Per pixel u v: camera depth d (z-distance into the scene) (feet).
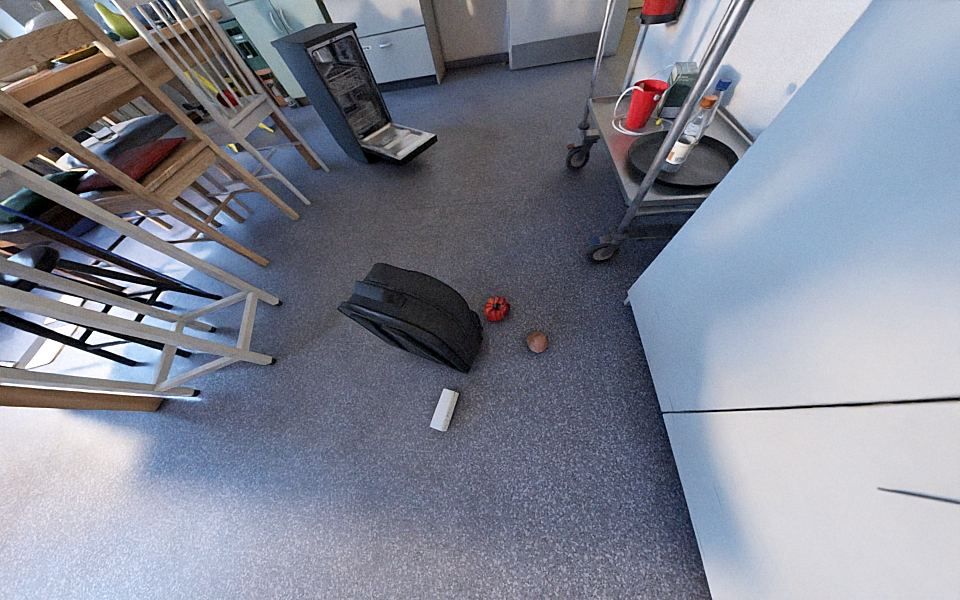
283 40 3.626
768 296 1.076
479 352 2.634
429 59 6.408
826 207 0.855
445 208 3.975
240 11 5.613
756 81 2.367
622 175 2.292
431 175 4.536
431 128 5.561
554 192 3.839
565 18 5.899
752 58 2.393
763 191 1.085
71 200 1.668
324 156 5.547
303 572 1.874
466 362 2.278
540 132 4.851
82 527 2.214
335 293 3.332
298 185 5.012
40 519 2.293
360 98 4.906
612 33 6.157
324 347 2.912
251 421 2.556
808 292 0.920
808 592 0.908
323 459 2.281
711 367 1.410
